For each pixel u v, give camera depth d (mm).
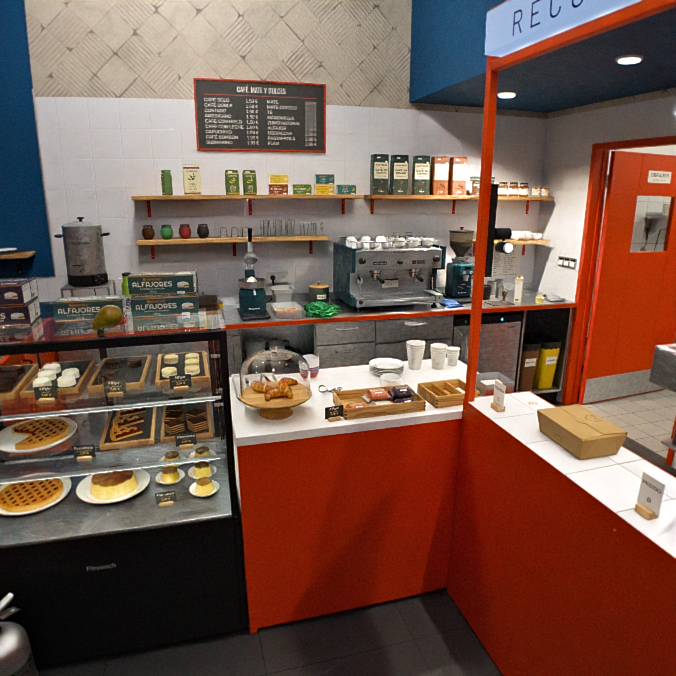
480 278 1858
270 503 1908
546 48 1391
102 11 3203
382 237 3954
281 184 3650
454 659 1938
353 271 3589
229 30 3441
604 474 1462
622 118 3502
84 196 3477
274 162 3766
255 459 1842
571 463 1525
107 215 3551
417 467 2047
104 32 3240
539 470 1576
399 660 1936
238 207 3783
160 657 1934
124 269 3679
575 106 3907
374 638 2040
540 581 1602
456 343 3932
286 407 1861
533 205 4451
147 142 3495
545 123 4273
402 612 2173
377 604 2218
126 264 3674
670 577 1120
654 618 1168
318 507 1970
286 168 3801
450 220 4274
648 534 1192
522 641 1716
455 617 2143
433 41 3449
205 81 3485
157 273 1876
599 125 3714
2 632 1532
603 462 1528
